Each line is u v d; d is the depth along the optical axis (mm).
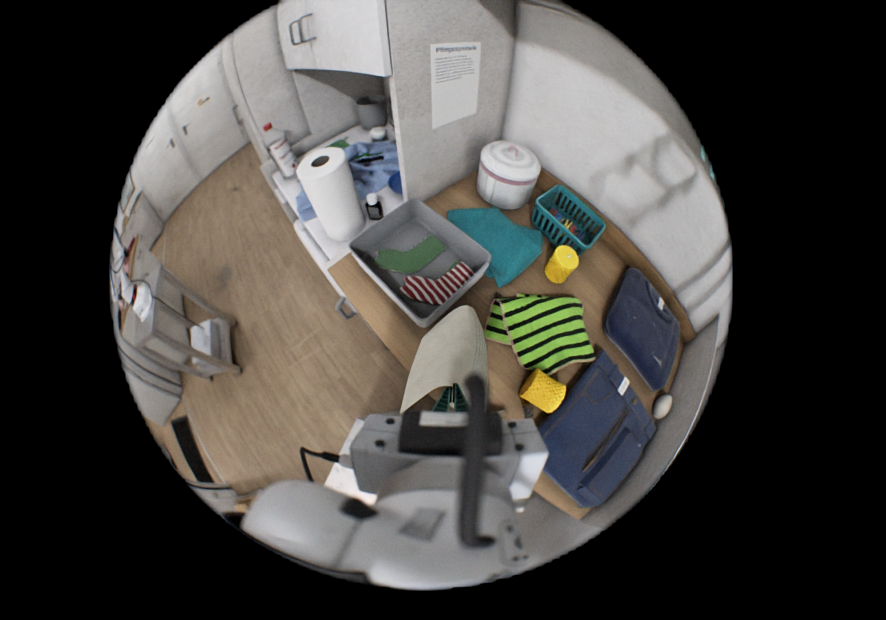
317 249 835
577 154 515
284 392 1243
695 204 251
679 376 350
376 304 540
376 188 751
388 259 575
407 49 294
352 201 575
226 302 1527
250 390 1233
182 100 1088
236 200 2072
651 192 380
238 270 1654
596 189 534
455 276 549
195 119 1631
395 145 855
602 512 198
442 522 61
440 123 491
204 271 1676
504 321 499
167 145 1436
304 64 461
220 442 1015
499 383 452
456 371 288
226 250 1762
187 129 1621
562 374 448
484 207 656
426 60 334
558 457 331
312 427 1152
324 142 940
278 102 673
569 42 264
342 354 1355
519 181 552
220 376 1259
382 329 514
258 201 2011
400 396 1242
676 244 372
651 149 308
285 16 271
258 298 1534
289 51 450
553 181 625
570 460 323
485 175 595
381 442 133
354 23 240
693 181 224
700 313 333
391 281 559
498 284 529
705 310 307
